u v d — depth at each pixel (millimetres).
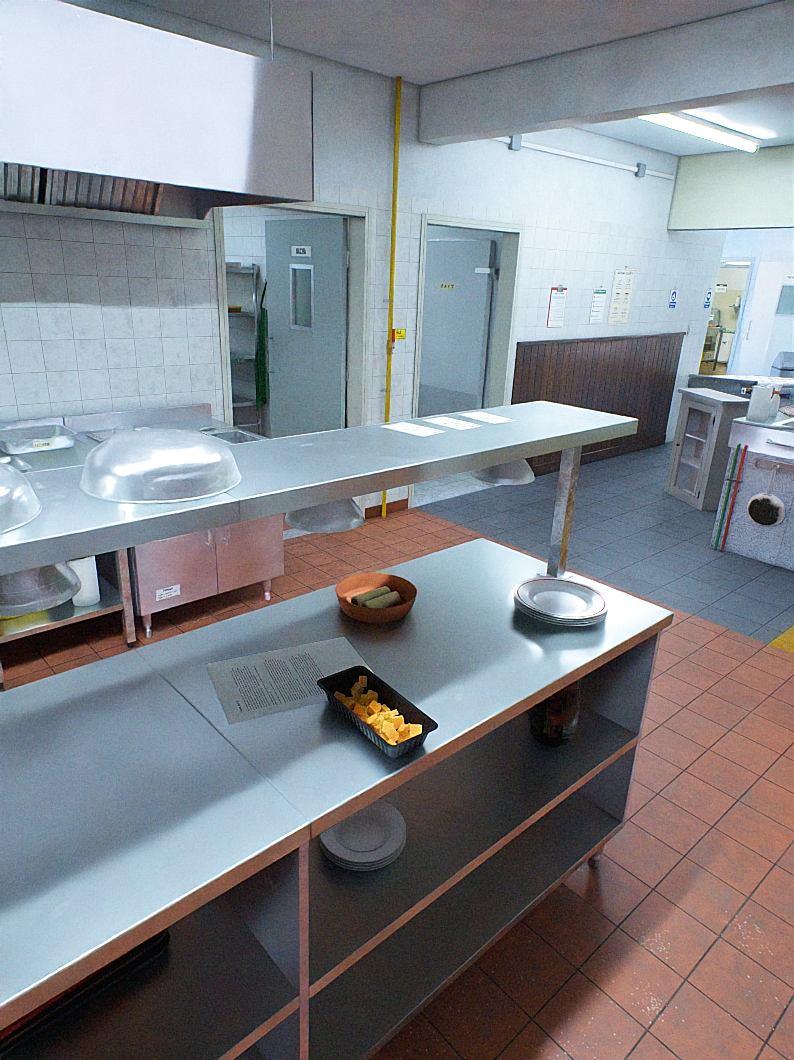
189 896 996
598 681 2101
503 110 3999
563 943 1955
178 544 3301
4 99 2171
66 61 2249
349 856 1515
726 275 15832
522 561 2191
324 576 4182
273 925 1303
